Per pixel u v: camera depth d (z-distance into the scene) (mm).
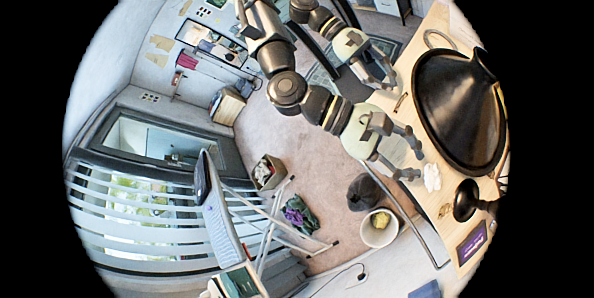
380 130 120
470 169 84
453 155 113
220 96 2105
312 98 173
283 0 295
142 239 420
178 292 349
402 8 552
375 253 694
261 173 1497
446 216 122
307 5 163
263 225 1306
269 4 208
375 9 884
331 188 1191
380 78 790
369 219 846
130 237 349
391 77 215
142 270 258
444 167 151
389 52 932
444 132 125
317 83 1499
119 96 862
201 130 2000
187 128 1780
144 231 477
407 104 226
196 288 488
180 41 1303
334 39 204
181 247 634
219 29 1538
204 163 889
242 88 2359
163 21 849
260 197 1680
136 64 1016
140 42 782
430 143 183
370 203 707
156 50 1138
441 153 133
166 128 1508
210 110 2200
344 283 554
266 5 203
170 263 476
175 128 1620
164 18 819
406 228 624
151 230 531
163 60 1347
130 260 247
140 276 252
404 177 160
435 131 144
